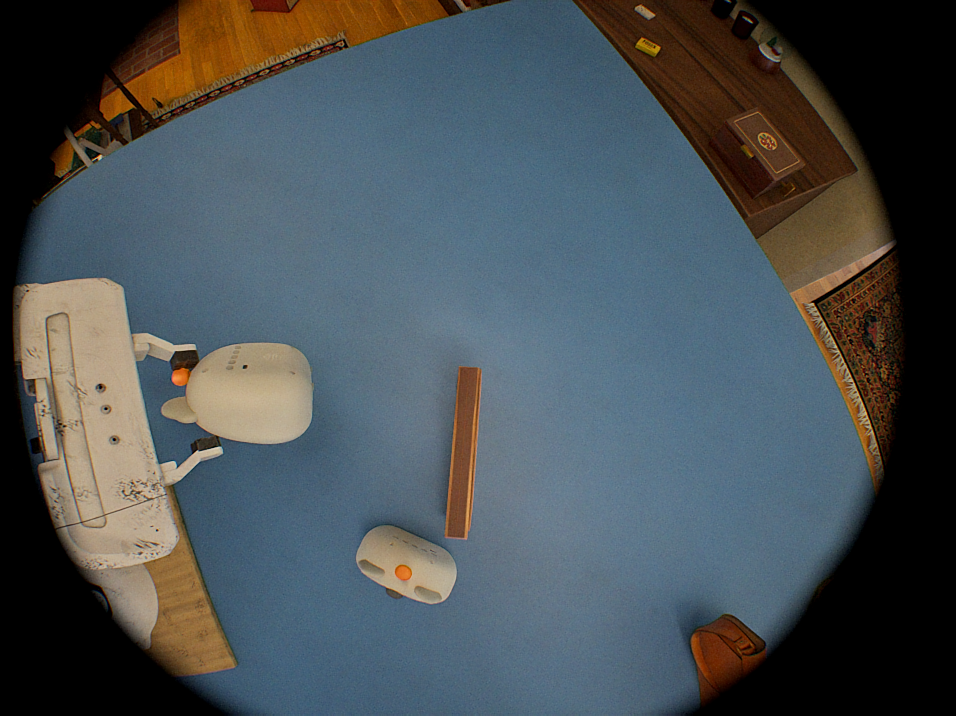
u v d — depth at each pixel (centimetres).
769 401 52.4
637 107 64.5
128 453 22.0
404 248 58.5
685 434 51.6
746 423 51.7
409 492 50.4
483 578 47.8
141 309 56.9
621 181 60.9
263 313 56.4
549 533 49.0
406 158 62.3
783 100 77.5
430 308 56.2
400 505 50.0
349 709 43.7
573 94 65.2
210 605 46.3
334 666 45.2
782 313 55.4
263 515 49.8
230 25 189.1
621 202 60.0
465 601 47.1
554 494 50.1
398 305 56.4
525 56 67.5
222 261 58.5
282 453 51.7
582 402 52.8
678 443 51.3
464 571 48.0
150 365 54.8
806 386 52.7
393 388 53.6
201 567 48.1
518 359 54.3
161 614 45.3
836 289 147.6
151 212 61.0
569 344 54.7
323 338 55.4
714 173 73.7
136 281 58.0
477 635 46.1
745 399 52.5
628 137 62.9
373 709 43.8
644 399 52.8
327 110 65.0
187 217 60.5
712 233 58.6
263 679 44.5
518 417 52.5
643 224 59.0
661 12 83.8
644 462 50.8
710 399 52.6
